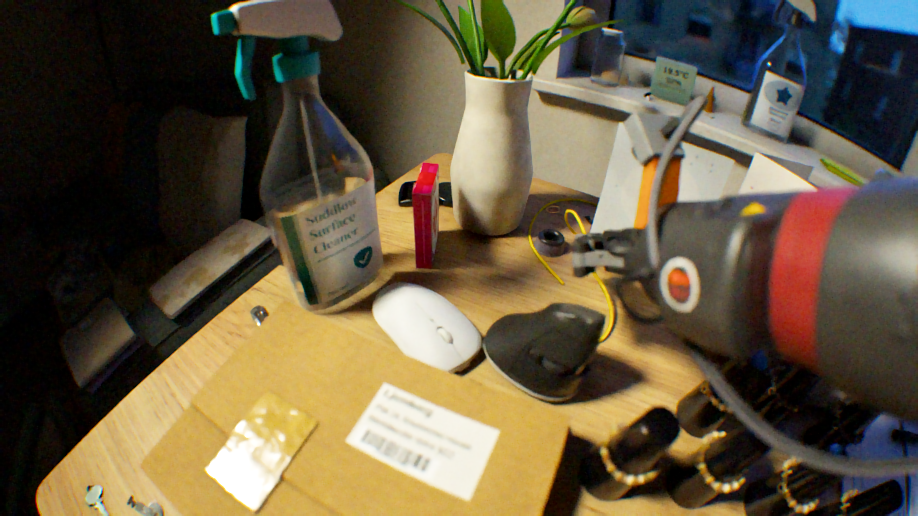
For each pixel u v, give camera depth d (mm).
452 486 189
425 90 748
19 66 884
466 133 373
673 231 151
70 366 360
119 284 734
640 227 239
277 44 881
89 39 1194
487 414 226
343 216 300
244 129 653
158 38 1212
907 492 113
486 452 205
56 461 446
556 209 487
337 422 219
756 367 184
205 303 547
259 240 634
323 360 256
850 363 72
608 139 604
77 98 1285
